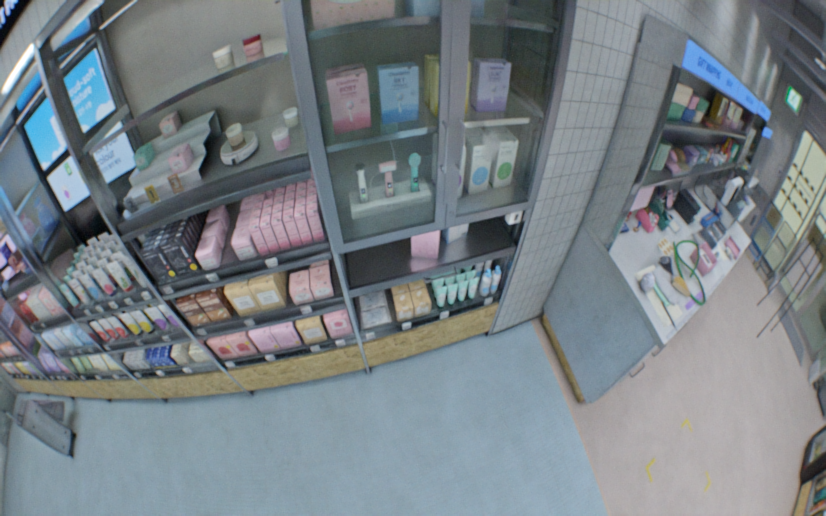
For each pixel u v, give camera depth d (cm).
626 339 110.7
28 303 63.1
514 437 149.2
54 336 86.0
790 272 96.6
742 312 160.4
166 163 81.0
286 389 174.1
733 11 55.6
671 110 74.9
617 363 117.4
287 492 132.3
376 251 138.2
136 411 147.4
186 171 78.8
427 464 144.5
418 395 171.5
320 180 84.6
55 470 78.6
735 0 50.0
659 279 103.5
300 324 135.5
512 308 176.8
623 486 113.4
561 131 96.9
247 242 97.2
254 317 121.6
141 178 79.5
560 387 164.7
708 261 107.0
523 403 161.9
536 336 190.4
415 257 134.9
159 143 83.5
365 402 169.6
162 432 142.4
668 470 107.5
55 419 91.5
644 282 101.9
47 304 71.6
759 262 182.2
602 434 138.8
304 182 108.5
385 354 169.5
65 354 96.9
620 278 113.3
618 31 71.4
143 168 79.6
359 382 178.0
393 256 135.9
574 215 133.1
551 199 120.3
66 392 122.4
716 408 117.3
